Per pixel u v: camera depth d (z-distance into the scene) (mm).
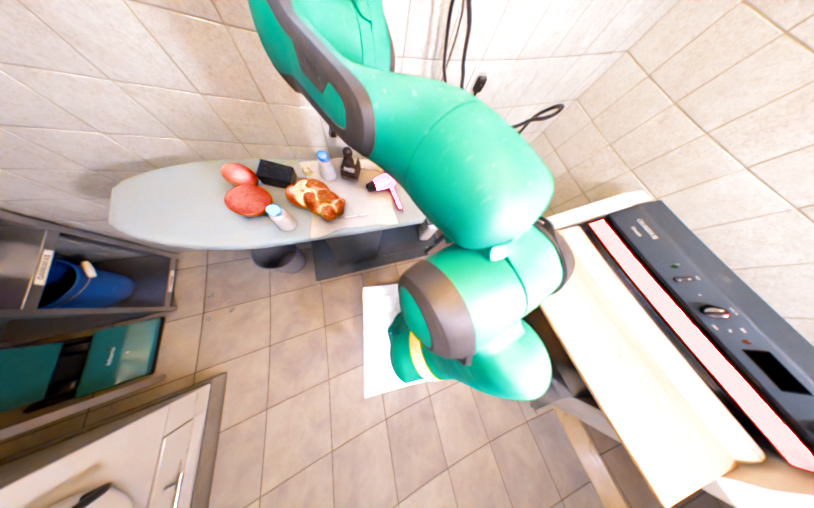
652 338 776
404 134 175
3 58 525
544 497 1338
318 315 1390
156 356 1182
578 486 1397
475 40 652
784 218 689
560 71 856
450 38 627
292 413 1206
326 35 249
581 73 902
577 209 858
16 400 915
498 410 1431
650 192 869
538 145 1199
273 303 1368
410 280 178
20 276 852
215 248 632
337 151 859
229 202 639
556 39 740
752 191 716
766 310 704
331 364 1309
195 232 628
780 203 689
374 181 769
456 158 146
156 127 670
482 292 164
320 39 204
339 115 202
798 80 654
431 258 201
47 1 466
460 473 1279
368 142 194
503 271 174
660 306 778
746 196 724
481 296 163
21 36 501
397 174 204
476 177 138
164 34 511
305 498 1124
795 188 672
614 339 760
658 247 774
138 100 607
